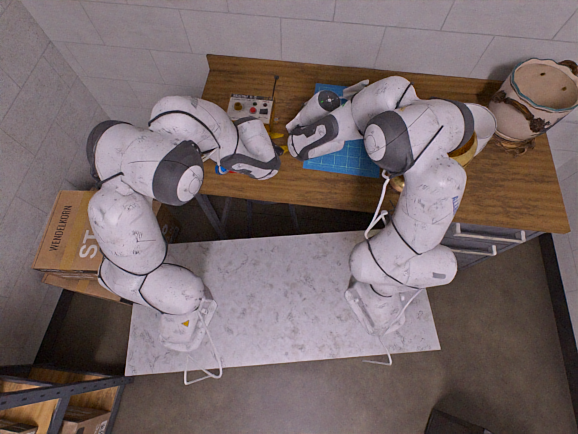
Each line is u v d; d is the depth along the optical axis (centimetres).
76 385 117.3
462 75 135.8
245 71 144.4
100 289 147.0
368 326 102.9
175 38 136.4
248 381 162.2
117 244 55.4
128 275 63.1
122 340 169.8
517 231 126.9
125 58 149.8
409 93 62.9
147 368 98.6
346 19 119.5
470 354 167.6
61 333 171.1
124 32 136.7
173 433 153.2
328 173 123.8
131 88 167.9
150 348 100.9
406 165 56.7
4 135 128.6
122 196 53.7
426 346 101.4
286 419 155.6
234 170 78.2
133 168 51.9
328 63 138.5
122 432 153.3
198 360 99.6
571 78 110.8
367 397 159.5
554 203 118.9
